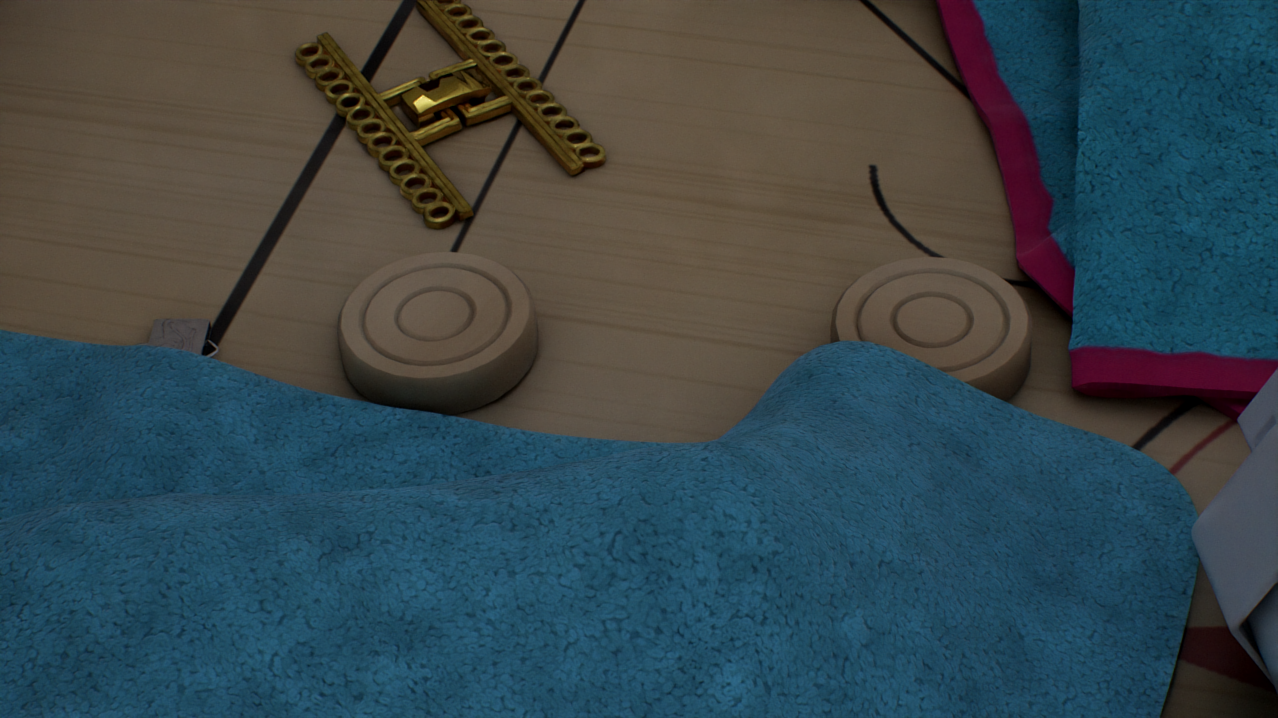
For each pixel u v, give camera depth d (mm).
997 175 464
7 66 504
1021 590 379
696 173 468
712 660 343
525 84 488
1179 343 420
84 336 447
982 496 391
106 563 337
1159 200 433
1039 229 449
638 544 347
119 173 478
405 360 426
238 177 475
